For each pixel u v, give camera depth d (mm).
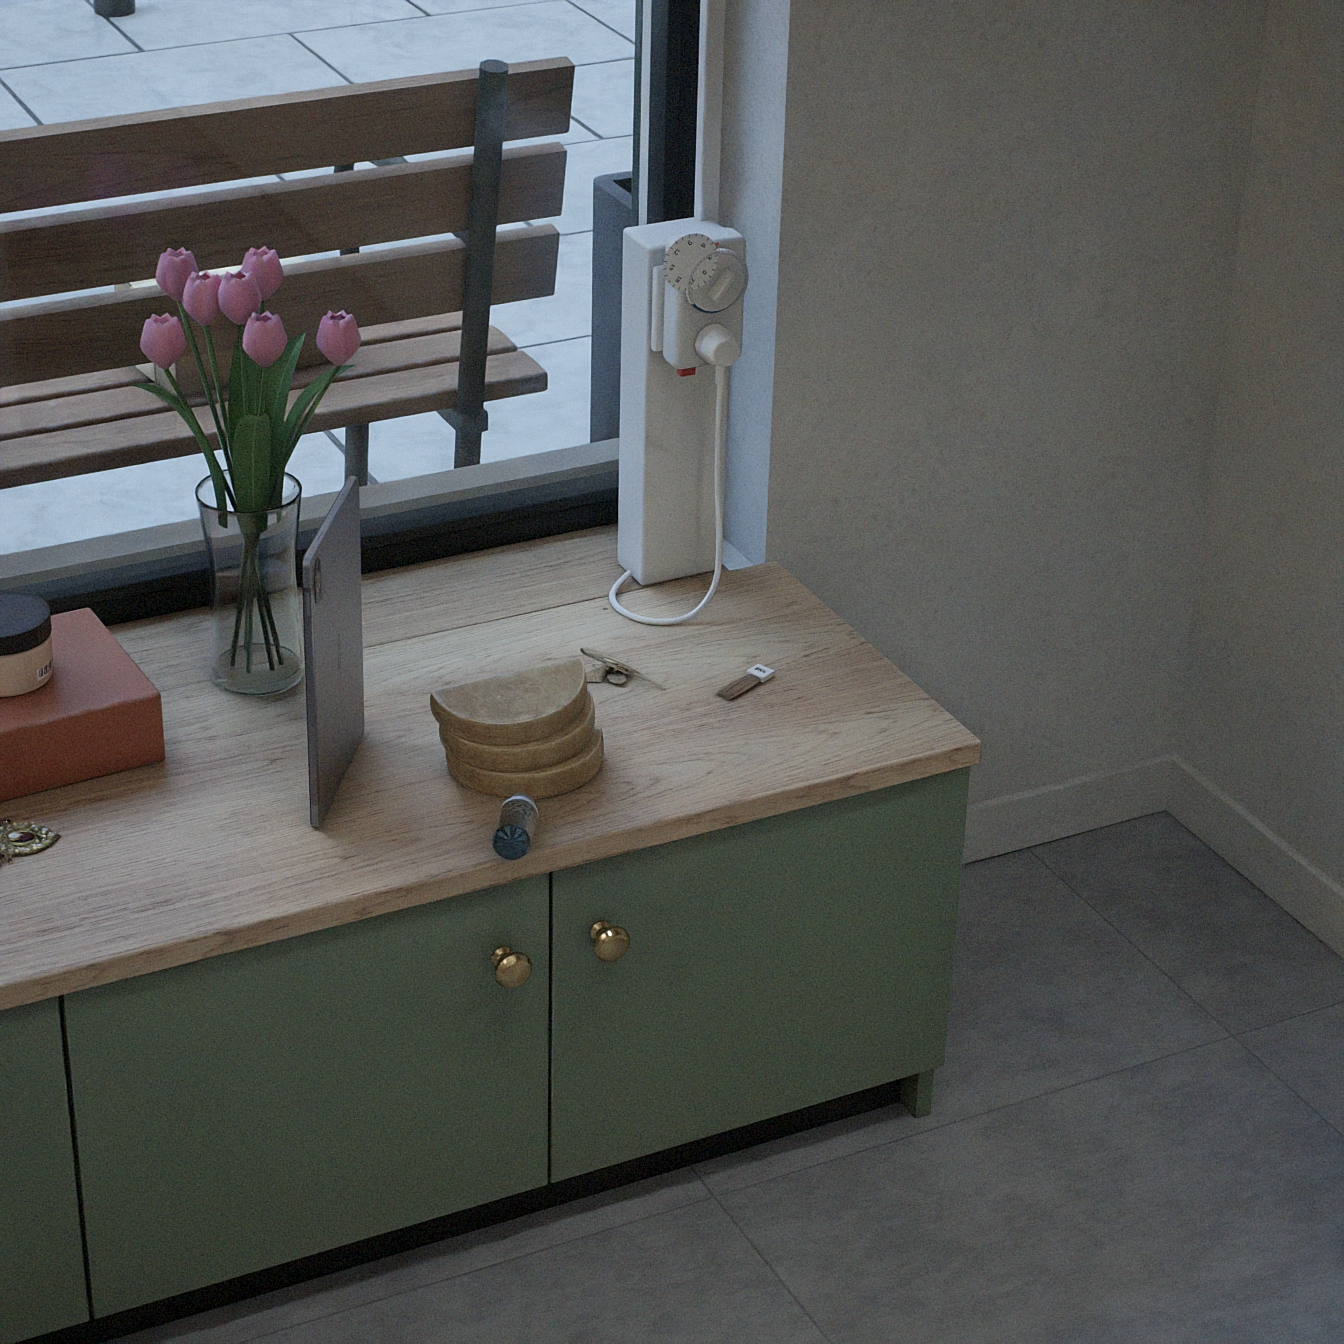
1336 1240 2749
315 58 5744
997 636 3174
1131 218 2997
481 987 2535
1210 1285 2690
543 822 2520
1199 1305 2666
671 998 2642
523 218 3201
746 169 2844
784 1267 2698
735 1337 2615
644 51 2992
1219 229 3057
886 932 2729
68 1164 2418
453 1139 2599
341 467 4147
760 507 2966
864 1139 2864
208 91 5557
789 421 2916
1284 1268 2713
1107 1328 2637
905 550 3060
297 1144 2520
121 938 2354
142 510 4014
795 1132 2868
